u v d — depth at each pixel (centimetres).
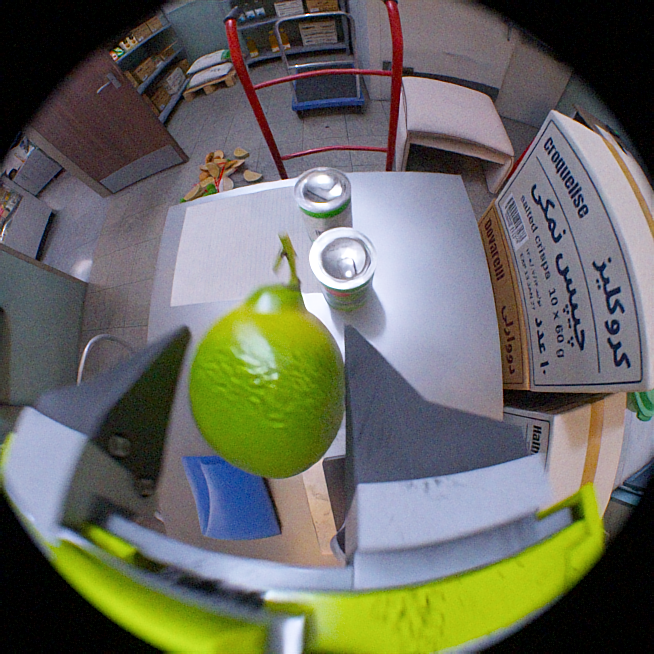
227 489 31.2
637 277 11.5
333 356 9.1
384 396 5.8
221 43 159.9
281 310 8.6
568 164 17.9
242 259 42.5
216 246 43.7
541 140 21.2
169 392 8.1
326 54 178.7
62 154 99.0
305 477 34.4
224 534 30.2
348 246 29.2
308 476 34.4
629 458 77.0
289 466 8.1
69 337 137.2
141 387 6.6
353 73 41.5
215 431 8.1
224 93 180.1
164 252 45.4
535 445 31.8
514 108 124.4
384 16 72.8
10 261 74.6
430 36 80.0
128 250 153.5
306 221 34.6
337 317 38.9
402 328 37.4
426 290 37.9
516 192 32.4
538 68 70.2
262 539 33.8
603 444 24.5
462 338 36.0
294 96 130.1
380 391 6.0
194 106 182.8
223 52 153.6
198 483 36.2
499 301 45.0
